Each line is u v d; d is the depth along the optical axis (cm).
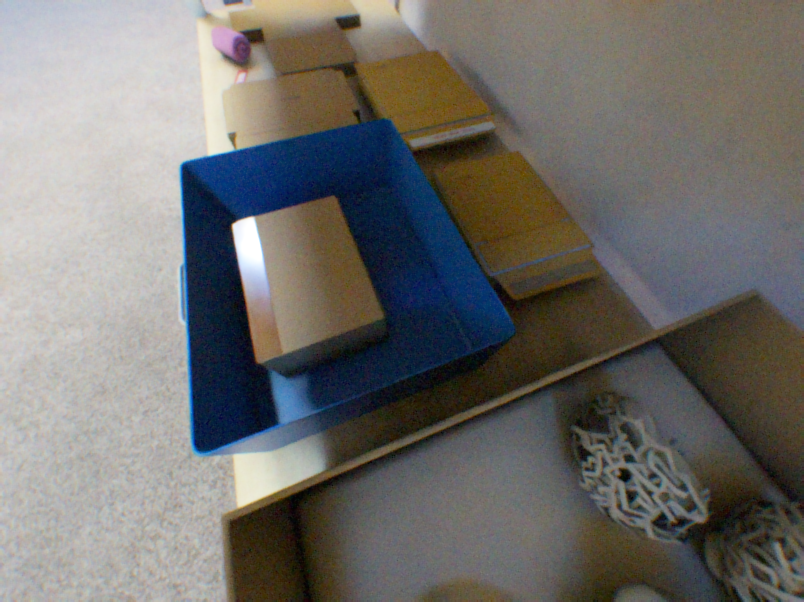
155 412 57.8
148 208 82.8
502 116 64.0
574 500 21.8
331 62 68.0
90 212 81.8
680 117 34.6
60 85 111.2
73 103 105.9
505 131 64.5
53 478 52.5
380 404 32.4
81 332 65.4
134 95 108.8
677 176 36.6
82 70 116.4
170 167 90.8
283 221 38.1
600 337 40.0
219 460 54.1
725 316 22.8
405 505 21.5
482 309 31.9
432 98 58.6
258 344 30.5
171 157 93.0
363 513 21.3
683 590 19.5
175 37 130.3
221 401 27.6
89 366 61.9
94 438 55.6
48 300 69.0
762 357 21.4
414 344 38.9
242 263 35.2
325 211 39.0
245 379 34.3
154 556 47.7
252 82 62.3
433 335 39.5
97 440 55.4
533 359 38.5
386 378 36.8
